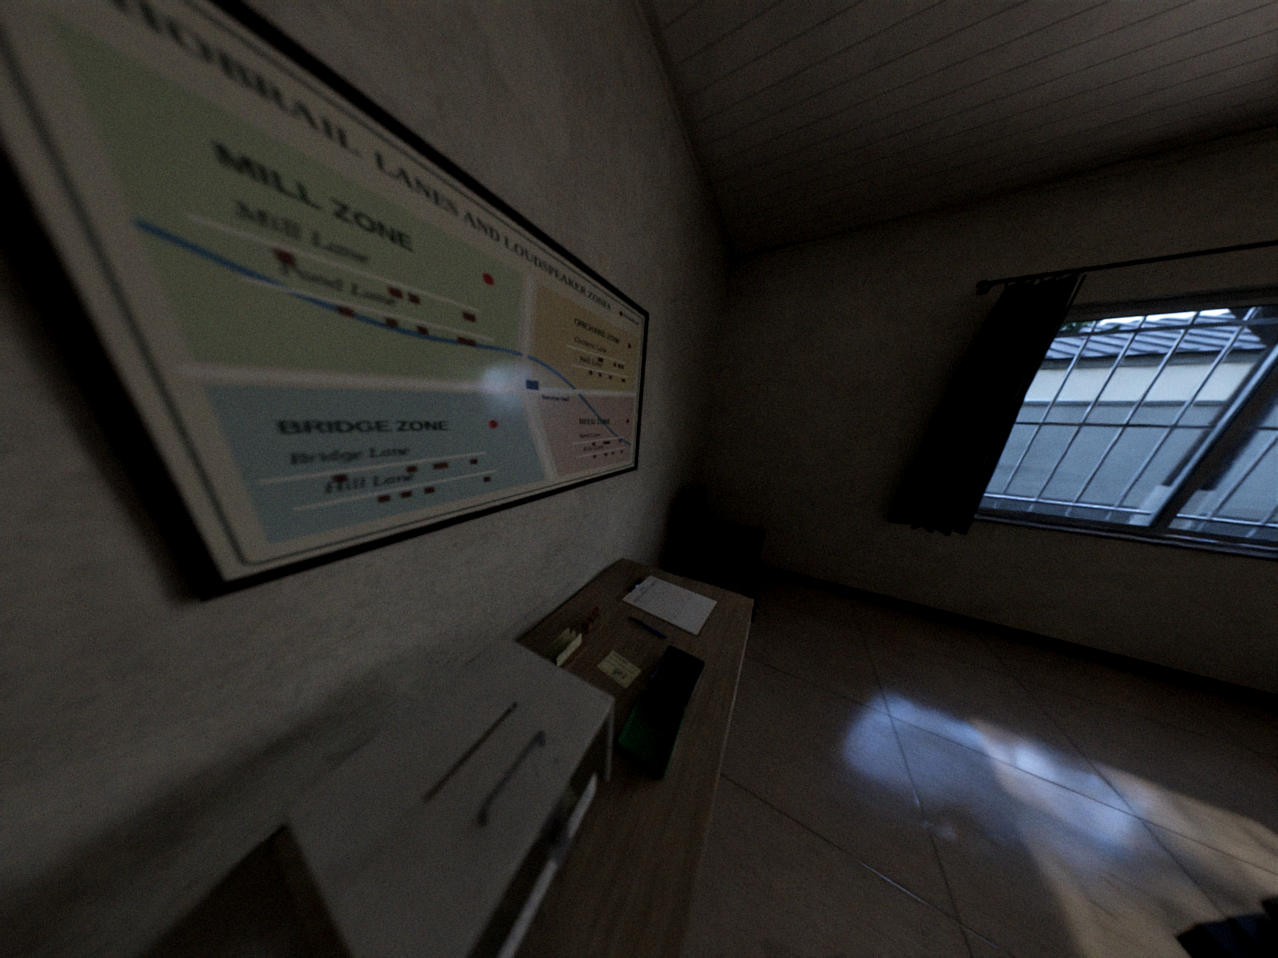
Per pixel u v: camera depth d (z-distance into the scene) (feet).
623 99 2.468
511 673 1.610
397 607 1.767
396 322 1.439
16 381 0.781
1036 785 3.224
